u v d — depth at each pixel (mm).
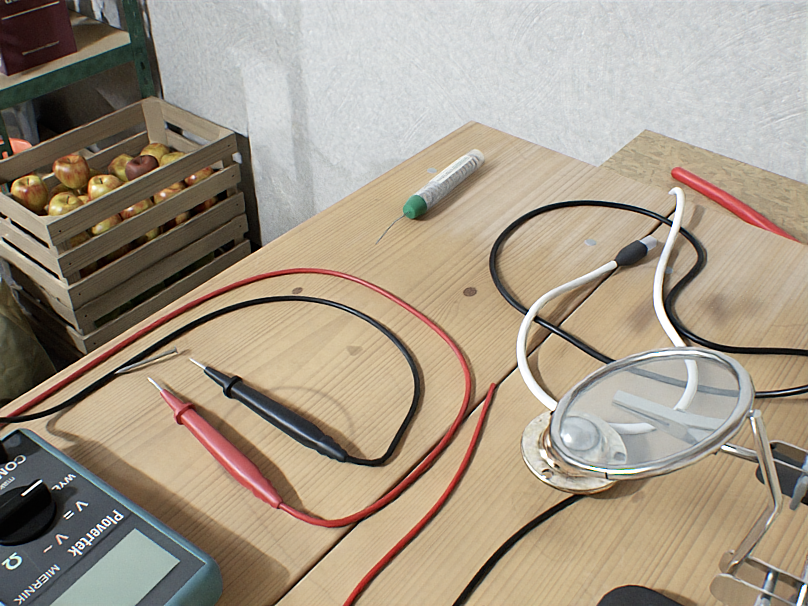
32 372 1564
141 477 431
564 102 1213
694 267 574
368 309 541
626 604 363
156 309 1766
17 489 386
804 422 466
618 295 555
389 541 403
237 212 1841
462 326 529
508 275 571
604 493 426
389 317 535
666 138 992
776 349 508
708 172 930
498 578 387
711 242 605
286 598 378
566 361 504
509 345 515
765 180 918
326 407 472
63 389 481
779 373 498
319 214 628
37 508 377
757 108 1029
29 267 1623
